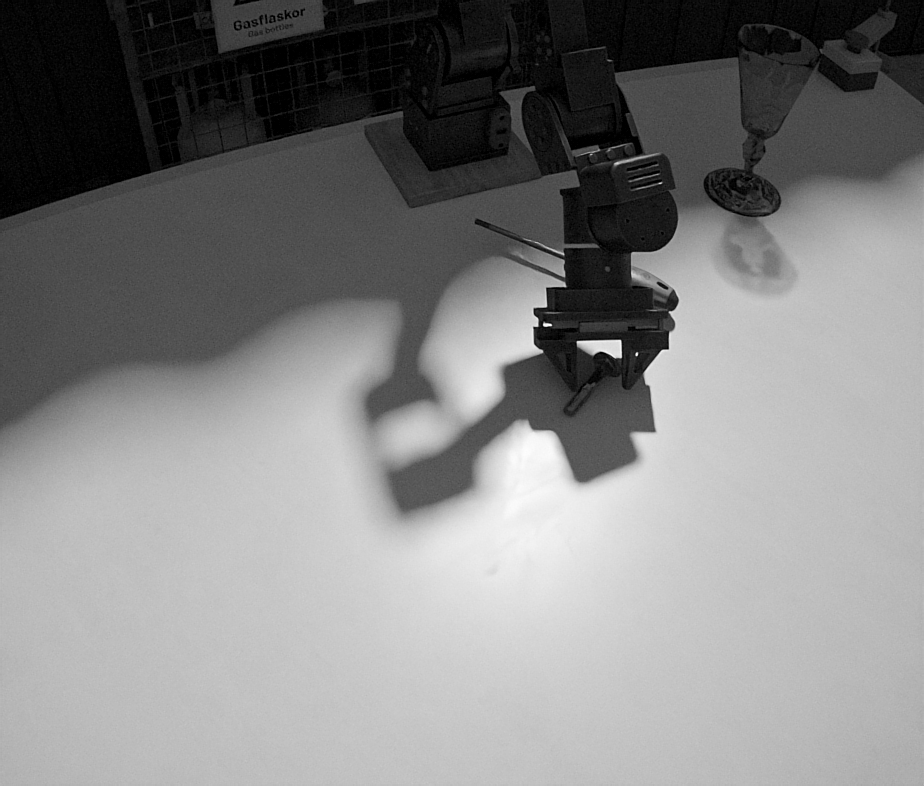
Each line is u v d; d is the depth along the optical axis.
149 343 0.790
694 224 0.901
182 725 0.553
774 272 0.852
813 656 0.579
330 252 0.870
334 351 0.780
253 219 0.908
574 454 0.704
